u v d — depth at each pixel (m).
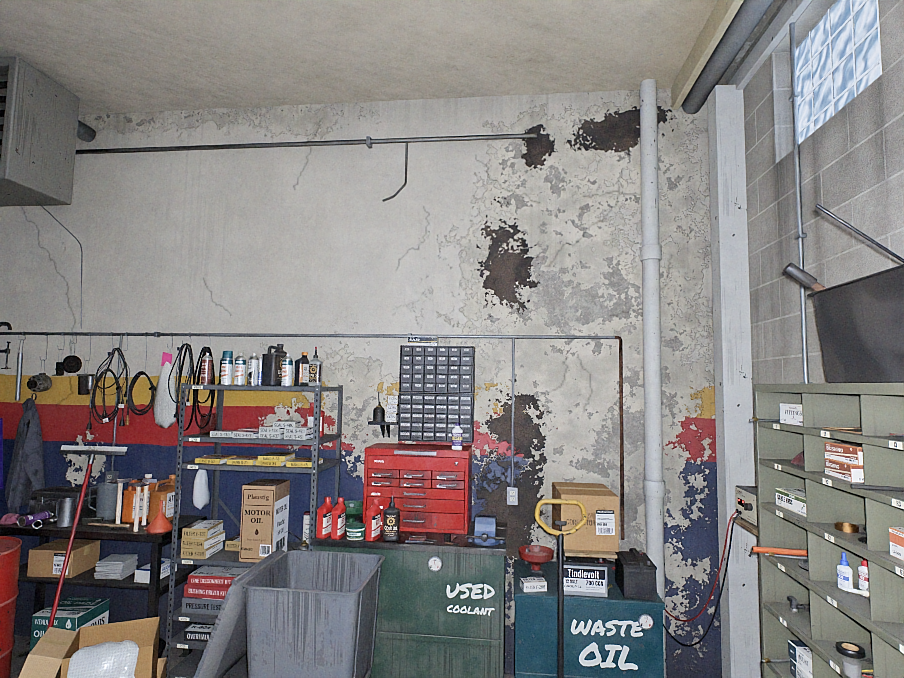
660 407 3.422
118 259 4.077
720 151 3.218
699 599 3.402
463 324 3.729
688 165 3.647
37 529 3.403
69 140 3.775
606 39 3.201
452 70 3.544
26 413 3.966
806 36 2.737
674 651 3.393
